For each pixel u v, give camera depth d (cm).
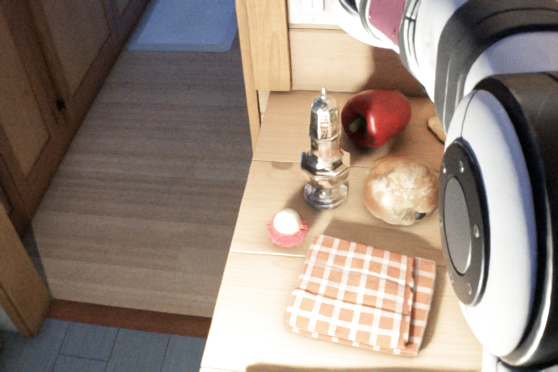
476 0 19.5
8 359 174.6
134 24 291.2
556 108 13.2
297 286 75.7
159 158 229.2
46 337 179.3
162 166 226.2
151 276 193.4
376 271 76.0
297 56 99.6
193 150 230.9
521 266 12.9
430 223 83.2
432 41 21.5
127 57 275.1
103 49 254.7
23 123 199.8
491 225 13.7
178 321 181.1
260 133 97.3
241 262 80.8
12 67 190.4
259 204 87.4
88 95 250.0
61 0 217.3
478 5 19.3
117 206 214.3
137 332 179.3
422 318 72.0
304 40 97.3
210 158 227.4
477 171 14.3
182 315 182.9
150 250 200.4
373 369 69.4
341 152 83.2
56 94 222.9
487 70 17.7
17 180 197.2
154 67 268.3
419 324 71.5
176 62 269.6
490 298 14.2
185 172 223.4
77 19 230.9
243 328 74.1
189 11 296.1
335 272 76.6
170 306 185.5
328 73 101.0
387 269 76.2
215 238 202.2
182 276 192.7
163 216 209.9
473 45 18.4
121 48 278.8
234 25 285.7
